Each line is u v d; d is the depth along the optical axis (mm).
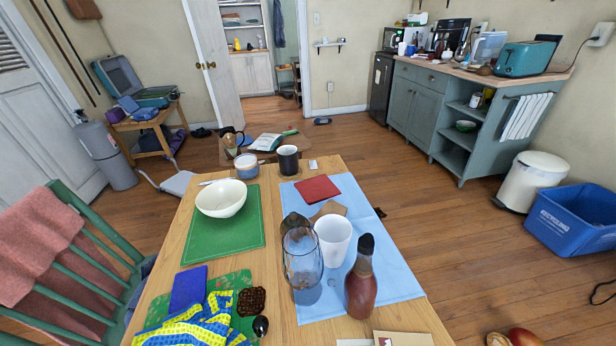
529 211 1590
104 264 824
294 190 800
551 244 1377
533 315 1101
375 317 456
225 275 544
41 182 1580
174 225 688
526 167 1481
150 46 2545
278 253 589
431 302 1167
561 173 1399
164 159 2528
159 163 2460
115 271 861
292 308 477
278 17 3897
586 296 1162
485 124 1555
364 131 2898
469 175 1811
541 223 1413
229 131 1070
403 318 452
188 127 3045
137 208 1870
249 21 3784
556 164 1420
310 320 456
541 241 1432
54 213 649
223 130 1057
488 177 2000
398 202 1789
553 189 1411
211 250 599
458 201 1768
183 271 547
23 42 1585
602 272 1261
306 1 2608
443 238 1489
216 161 2441
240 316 464
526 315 1102
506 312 1116
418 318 451
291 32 4189
